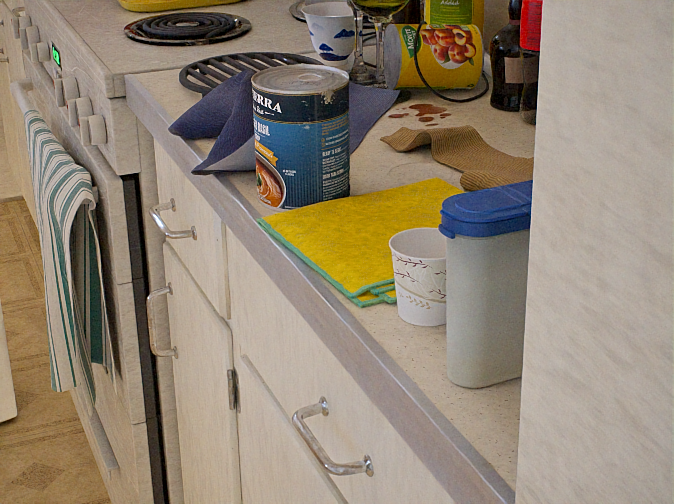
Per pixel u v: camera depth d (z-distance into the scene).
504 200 0.732
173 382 1.676
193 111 1.240
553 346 0.523
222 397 1.368
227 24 1.680
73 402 2.499
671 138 0.418
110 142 1.529
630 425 0.475
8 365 2.382
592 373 0.495
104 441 1.971
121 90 1.486
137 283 1.609
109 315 1.700
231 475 1.399
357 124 1.271
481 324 0.745
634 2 0.425
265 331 1.145
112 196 1.538
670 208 0.426
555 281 0.511
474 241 0.720
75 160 1.758
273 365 1.139
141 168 1.537
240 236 1.084
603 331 0.482
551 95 0.489
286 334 1.079
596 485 0.508
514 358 0.768
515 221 0.720
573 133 0.478
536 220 0.518
